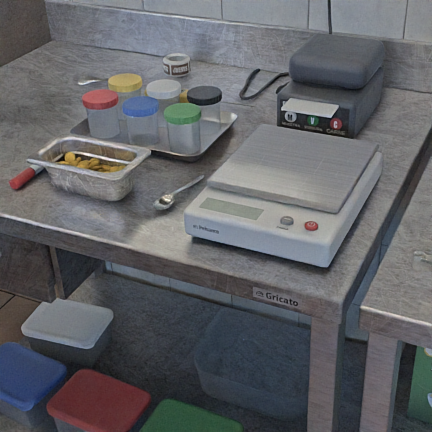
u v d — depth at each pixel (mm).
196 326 1942
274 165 1076
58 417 1577
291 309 951
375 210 1087
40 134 1349
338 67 1269
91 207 1121
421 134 1297
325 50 1309
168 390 1748
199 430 1525
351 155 1095
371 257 1027
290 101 1269
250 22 1572
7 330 2245
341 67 1267
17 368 1701
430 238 1020
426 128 1317
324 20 1498
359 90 1287
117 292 2078
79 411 1582
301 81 1321
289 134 1163
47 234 1090
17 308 2334
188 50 1643
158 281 2126
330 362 1005
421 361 1140
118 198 1121
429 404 1177
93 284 2114
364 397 1010
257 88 1504
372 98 1343
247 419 1664
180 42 1642
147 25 1657
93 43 1750
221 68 1608
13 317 2296
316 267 971
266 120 1370
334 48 1316
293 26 1534
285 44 1532
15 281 1229
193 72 1593
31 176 1196
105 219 1090
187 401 1717
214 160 1240
